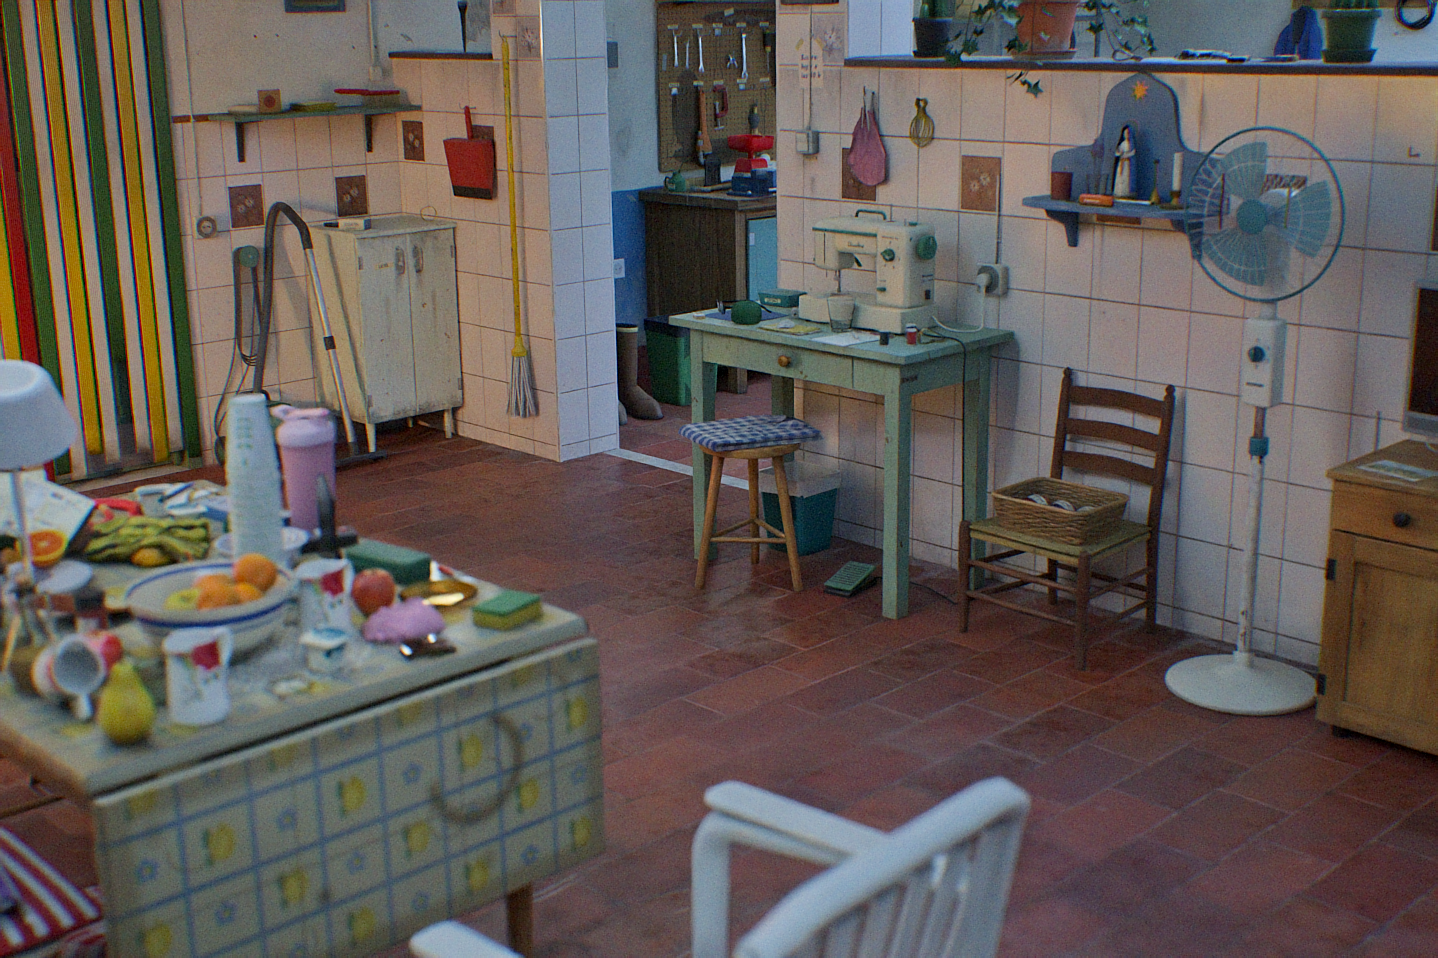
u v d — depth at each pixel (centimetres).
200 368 653.2
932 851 176.1
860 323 494.8
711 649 465.4
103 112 608.1
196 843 224.1
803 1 525.8
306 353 683.8
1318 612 443.5
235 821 227.6
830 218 503.9
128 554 296.7
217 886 227.4
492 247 664.0
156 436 643.4
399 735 243.7
